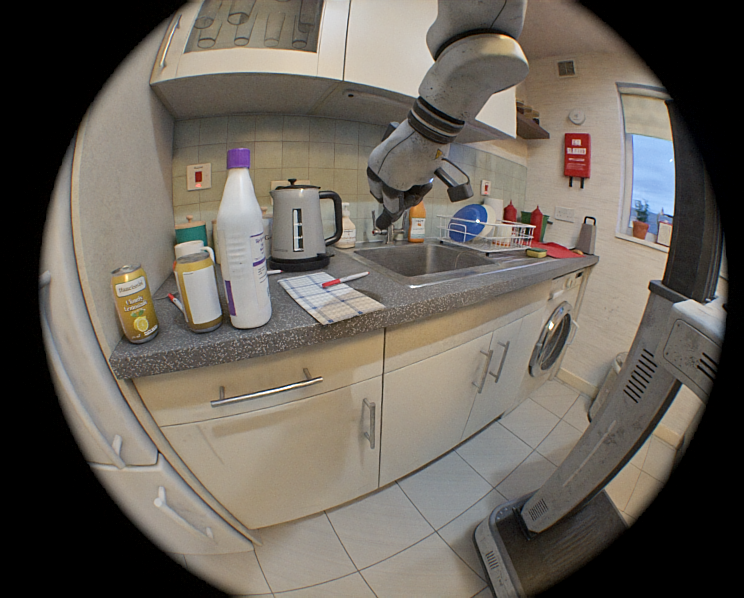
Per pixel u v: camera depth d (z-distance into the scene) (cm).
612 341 114.1
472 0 9.5
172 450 32.8
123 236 30.7
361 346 49.3
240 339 32.6
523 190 154.3
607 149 97.1
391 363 55.1
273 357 40.3
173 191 62.4
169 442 32.6
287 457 48.6
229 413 38.5
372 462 65.7
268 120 71.2
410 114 22.9
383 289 53.3
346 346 47.5
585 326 131.1
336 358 47.1
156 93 33.1
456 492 82.7
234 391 38.0
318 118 79.6
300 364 43.5
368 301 46.4
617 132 87.2
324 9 40.2
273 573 42.8
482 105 19.7
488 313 69.4
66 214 13.9
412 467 80.2
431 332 58.7
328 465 56.5
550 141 129.2
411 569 50.8
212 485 39.9
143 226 40.5
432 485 87.1
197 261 29.6
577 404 122.4
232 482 42.6
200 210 69.7
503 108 81.4
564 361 146.0
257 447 43.7
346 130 86.4
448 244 110.8
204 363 30.4
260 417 42.2
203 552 37.2
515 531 45.4
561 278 100.9
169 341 29.0
